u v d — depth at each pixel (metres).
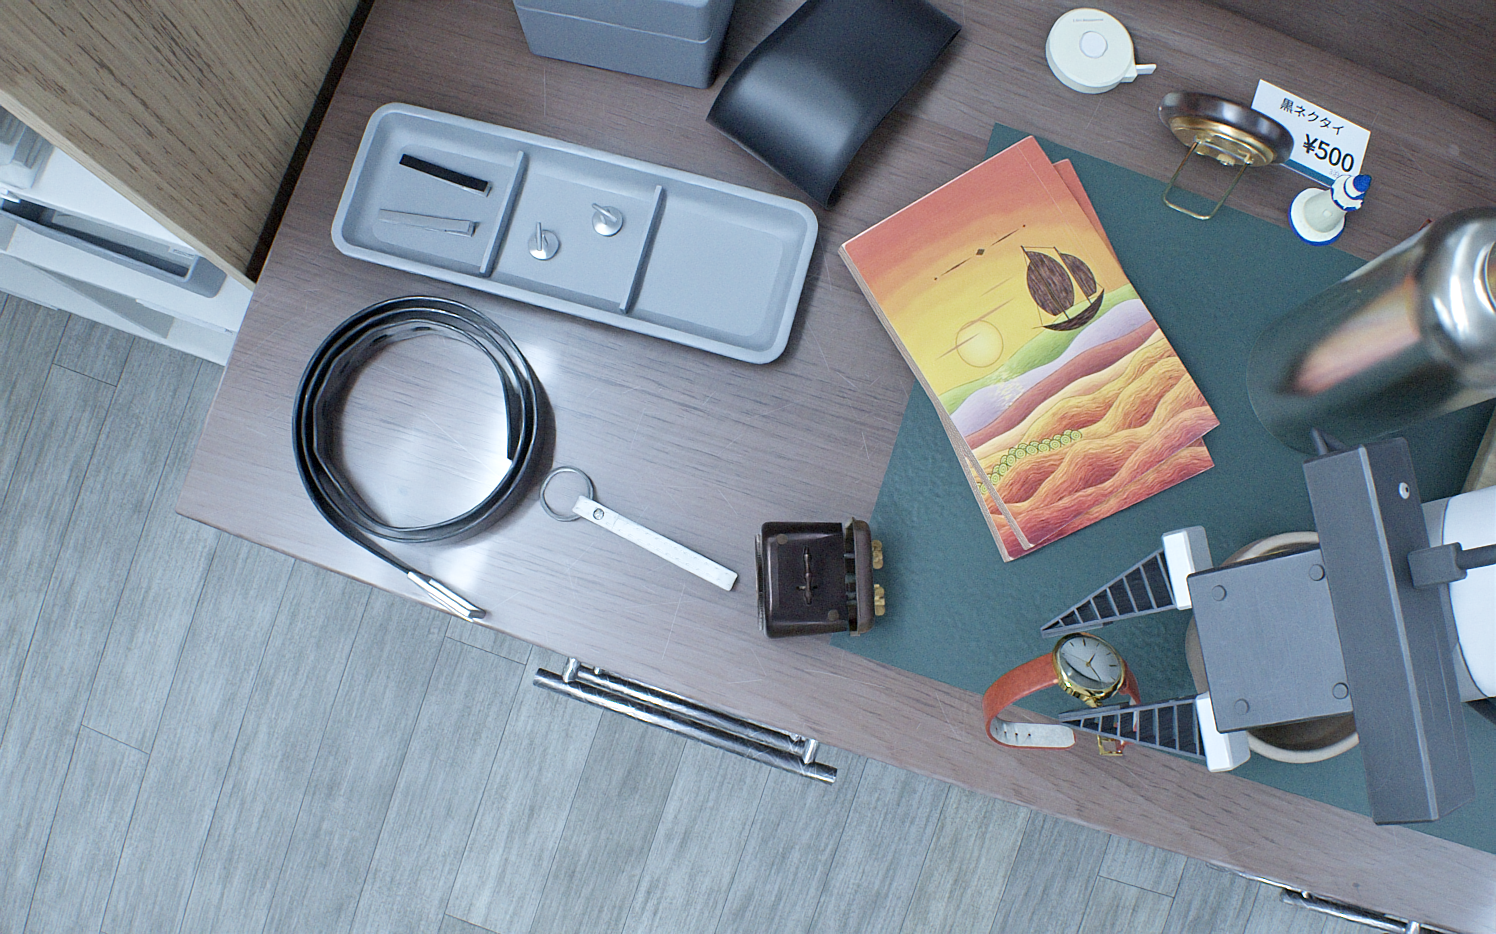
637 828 1.579
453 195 0.759
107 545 1.615
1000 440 0.726
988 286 0.736
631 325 0.730
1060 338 0.733
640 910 1.568
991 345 0.732
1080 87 0.763
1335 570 0.418
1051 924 1.567
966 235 0.739
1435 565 0.397
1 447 1.629
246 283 0.798
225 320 1.160
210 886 1.567
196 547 1.615
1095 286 0.736
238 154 0.708
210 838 1.574
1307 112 0.769
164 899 1.564
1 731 1.587
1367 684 0.410
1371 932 1.563
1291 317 0.697
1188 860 1.575
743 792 1.585
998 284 0.736
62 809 1.576
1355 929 1.564
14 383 1.639
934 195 0.742
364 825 1.578
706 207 0.756
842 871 1.574
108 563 1.612
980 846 1.578
